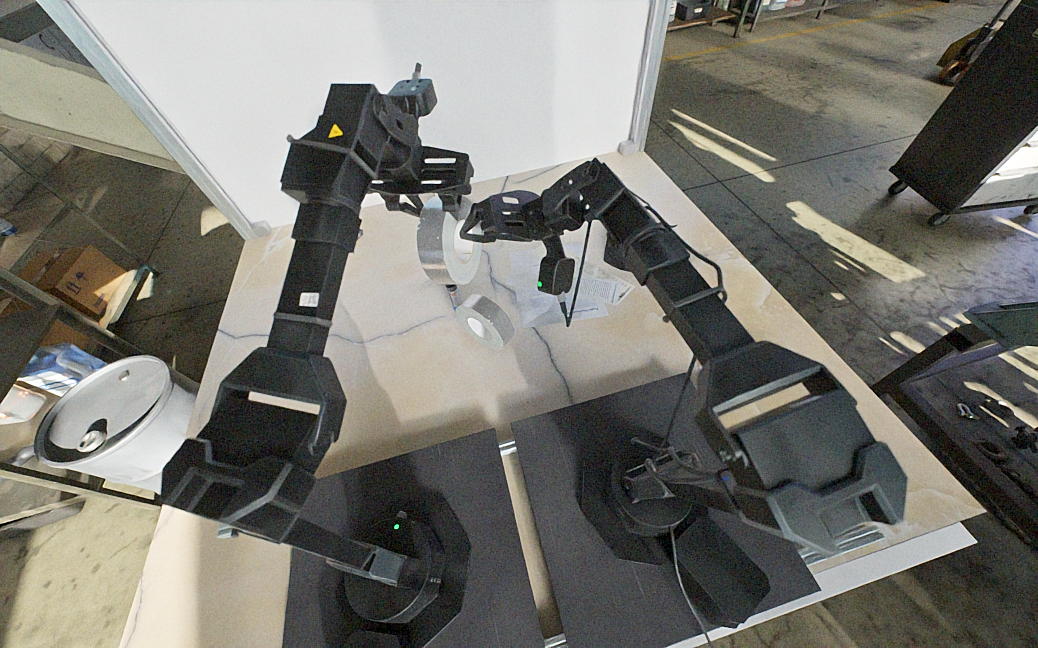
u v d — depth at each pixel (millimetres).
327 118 331
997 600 1177
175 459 270
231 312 1015
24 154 3394
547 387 801
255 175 1103
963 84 1911
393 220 1211
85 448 1097
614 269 998
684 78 3704
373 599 508
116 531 1517
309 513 659
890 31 4006
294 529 314
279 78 944
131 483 1247
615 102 1219
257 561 643
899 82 3297
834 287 1978
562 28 1022
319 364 303
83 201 3175
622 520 588
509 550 600
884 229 2209
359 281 1049
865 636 1151
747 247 2210
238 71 913
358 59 957
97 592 1390
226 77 916
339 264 325
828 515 248
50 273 2015
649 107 1221
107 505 1584
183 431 1255
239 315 1005
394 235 1163
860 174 2546
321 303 310
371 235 1172
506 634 537
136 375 1269
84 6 771
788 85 3433
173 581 635
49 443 1137
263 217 1205
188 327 2179
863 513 248
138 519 1539
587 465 662
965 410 1538
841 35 4048
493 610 555
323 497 674
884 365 1687
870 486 236
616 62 1126
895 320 1825
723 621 520
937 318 1813
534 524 643
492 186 1284
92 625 1329
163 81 891
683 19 4168
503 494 652
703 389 279
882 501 235
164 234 2779
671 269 337
